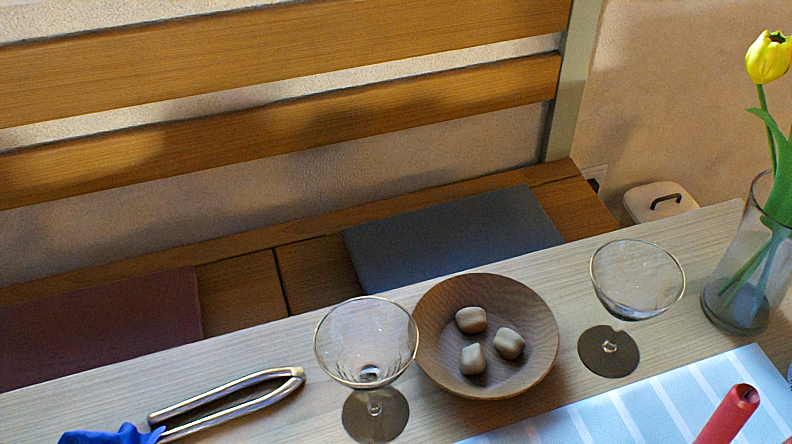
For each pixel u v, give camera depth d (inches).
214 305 45.46
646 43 52.34
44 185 41.61
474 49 46.97
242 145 44.64
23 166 40.20
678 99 58.48
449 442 27.49
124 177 43.22
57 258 47.31
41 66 36.36
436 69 47.06
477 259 47.22
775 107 64.31
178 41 38.03
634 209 61.19
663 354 30.70
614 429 28.08
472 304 31.58
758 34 56.10
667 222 36.32
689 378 29.85
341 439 27.41
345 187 52.11
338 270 47.87
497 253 47.66
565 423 28.18
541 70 49.13
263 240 49.49
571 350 30.66
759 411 28.89
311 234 50.06
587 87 53.53
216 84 40.78
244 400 28.41
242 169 47.39
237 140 44.22
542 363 28.75
